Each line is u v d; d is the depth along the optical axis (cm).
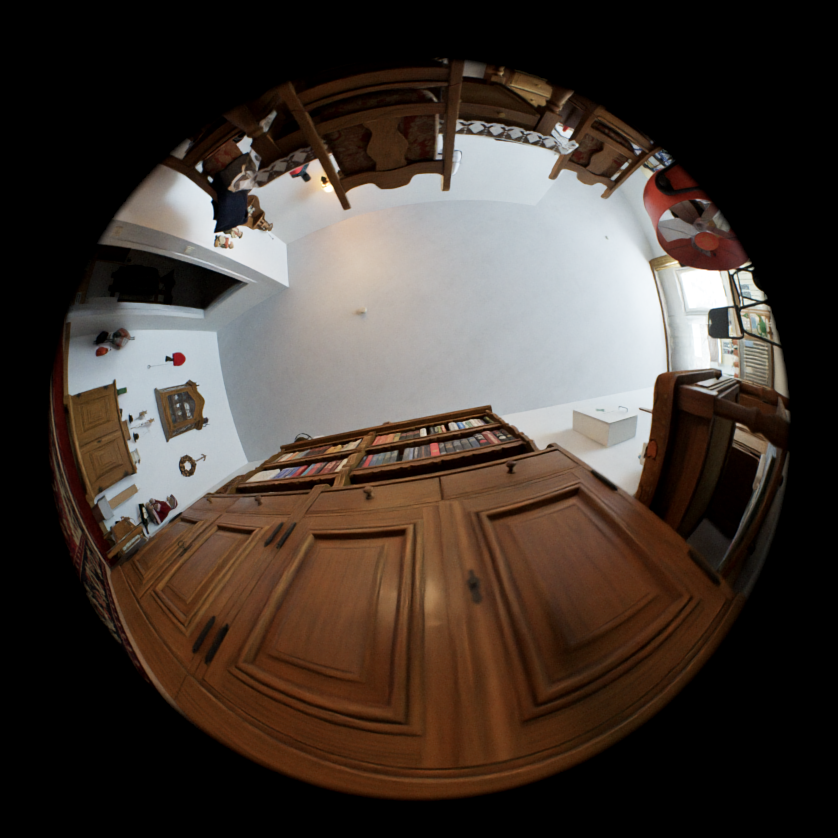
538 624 16.8
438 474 64.0
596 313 197.3
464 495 51.4
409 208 167.5
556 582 21.1
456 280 198.5
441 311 209.9
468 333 216.3
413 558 34.3
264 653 13.4
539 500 40.0
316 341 219.3
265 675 9.5
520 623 17.2
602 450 111.5
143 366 87.3
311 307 206.9
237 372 227.4
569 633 13.0
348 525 47.2
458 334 217.0
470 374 229.4
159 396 109.2
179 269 116.3
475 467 63.1
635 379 219.5
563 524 31.2
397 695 10.4
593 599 15.6
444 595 25.8
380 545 38.0
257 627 17.3
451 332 216.5
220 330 207.3
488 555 30.9
